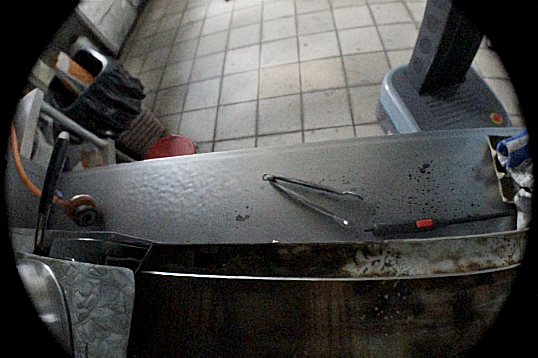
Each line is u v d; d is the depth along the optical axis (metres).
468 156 0.391
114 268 0.240
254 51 1.473
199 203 0.489
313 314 0.221
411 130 0.791
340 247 0.263
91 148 1.005
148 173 0.553
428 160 0.407
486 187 0.364
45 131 1.104
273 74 1.357
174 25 1.858
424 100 0.805
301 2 1.564
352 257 0.256
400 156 0.423
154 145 1.028
